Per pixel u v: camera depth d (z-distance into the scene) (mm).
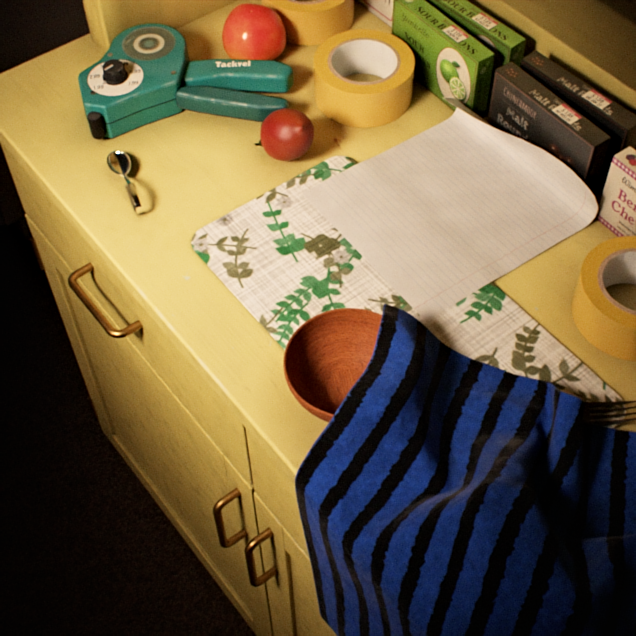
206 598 1766
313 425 934
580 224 1081
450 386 946
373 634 911
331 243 1065
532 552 788
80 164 1143
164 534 1839
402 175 1128
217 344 990
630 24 556
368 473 888
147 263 1054
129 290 1062
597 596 774
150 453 1597
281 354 983
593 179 1070
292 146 1088
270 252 1058
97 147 1160
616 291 1027
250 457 1065
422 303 1015
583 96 1069
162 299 1025
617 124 1045
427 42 1167
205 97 1155
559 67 1098
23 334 2114
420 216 1087
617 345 963
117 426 1729
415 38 1183
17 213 2197
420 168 1134
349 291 1026
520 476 837
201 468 1333
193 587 1778
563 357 974
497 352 979
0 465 1927
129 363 1365
